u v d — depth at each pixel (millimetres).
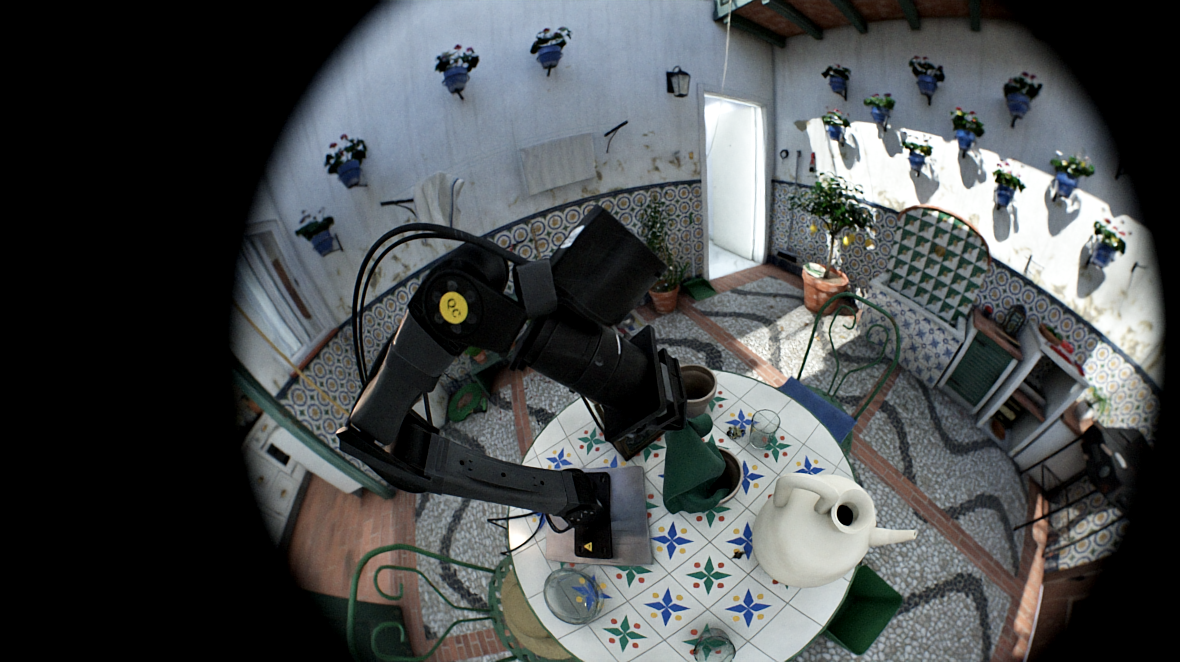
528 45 564
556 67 789
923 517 750
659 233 1759
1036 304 646
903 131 1039
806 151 1916
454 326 106
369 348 818
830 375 1624
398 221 707
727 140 2449
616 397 201
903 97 840
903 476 972
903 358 1589
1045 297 564
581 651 177
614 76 1045
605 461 512
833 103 1352
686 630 234
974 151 653
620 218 1822
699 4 771
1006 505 533
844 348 1829
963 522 618
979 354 1018
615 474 473
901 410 1316
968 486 761
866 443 1190
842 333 1975
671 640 217
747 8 745
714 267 3015
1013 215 618
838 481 269
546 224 1496
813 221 2314
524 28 452
